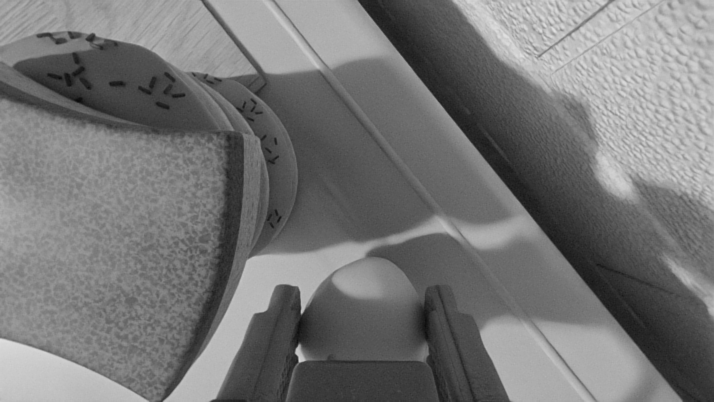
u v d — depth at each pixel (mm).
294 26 219
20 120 87
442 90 496
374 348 161
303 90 221
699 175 204
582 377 217
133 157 88
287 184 194
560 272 217
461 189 217
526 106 320
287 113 222
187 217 89
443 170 217
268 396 118
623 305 475
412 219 220
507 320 219
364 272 177
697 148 192
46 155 88
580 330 216
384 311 166
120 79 115
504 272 218
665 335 421
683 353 413
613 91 215
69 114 88
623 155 250
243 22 221
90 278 91
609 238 364
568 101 262
